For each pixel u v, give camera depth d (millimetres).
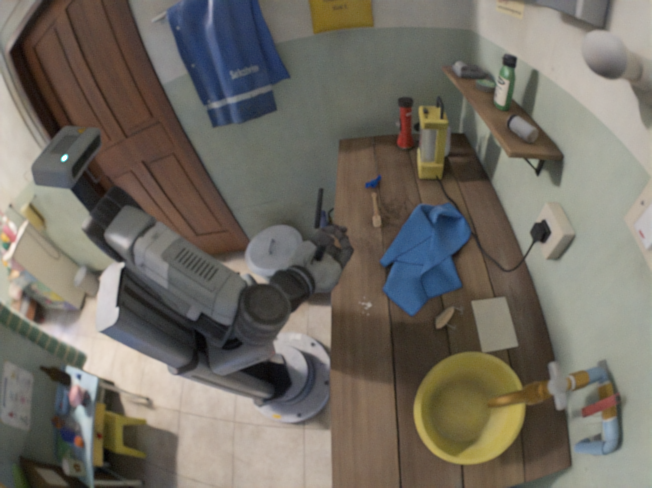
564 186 426
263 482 1018
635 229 234
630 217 241
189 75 712
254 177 1177
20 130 495
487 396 461
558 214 437
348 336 563
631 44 153
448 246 650
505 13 421
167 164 1126
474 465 394
